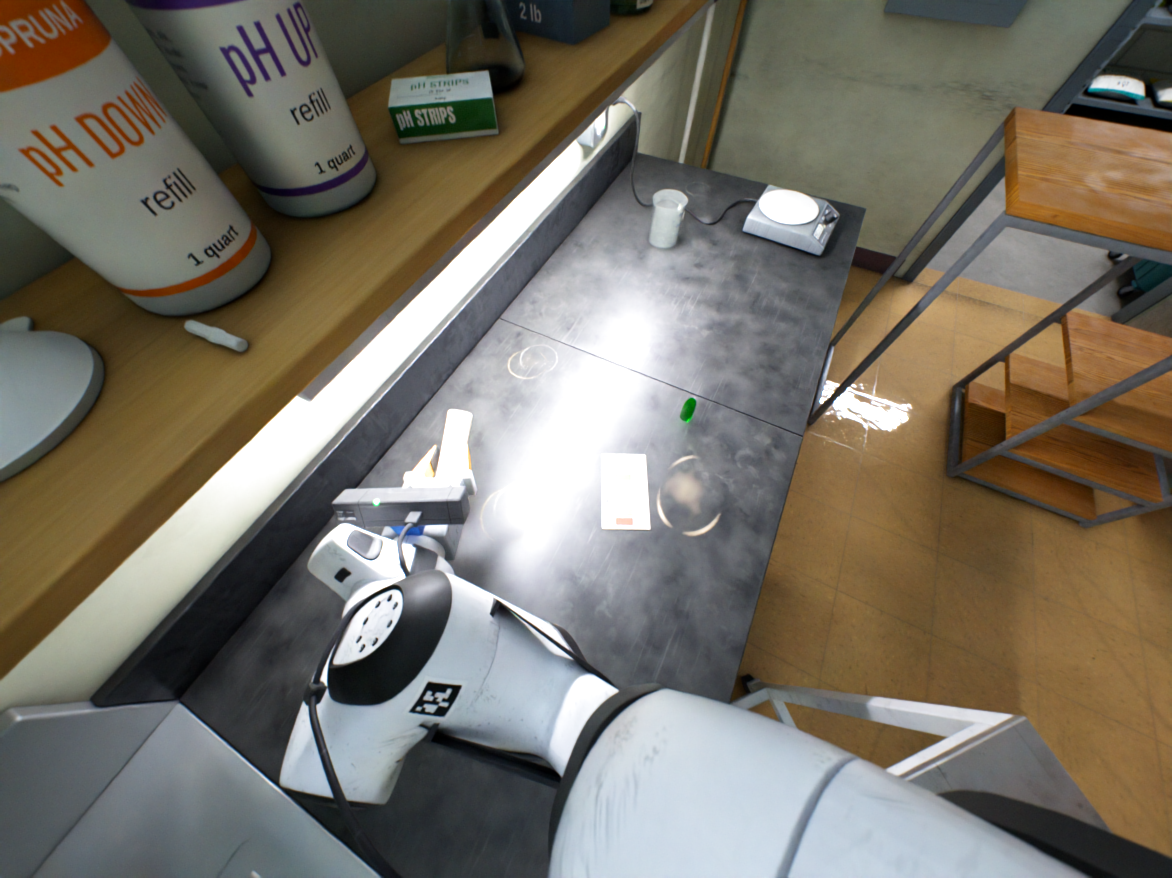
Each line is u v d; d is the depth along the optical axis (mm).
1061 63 1427
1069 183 928
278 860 452
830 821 92
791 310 857
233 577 527
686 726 126
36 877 444
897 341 1977
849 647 1326
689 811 102
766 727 124
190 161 233
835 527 1524
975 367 1890
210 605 513
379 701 244
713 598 576
